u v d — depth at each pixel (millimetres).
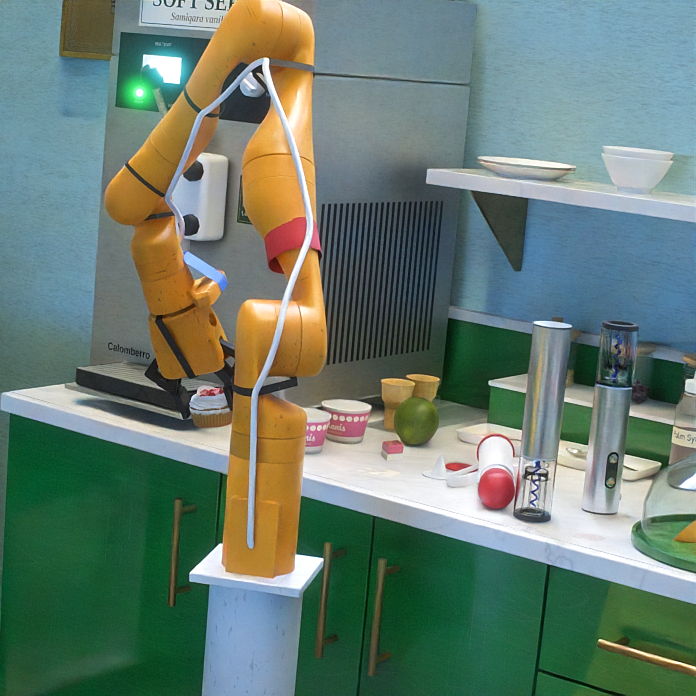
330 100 2692
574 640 2258
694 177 2813
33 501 2854
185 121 2297
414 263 2955
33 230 3748
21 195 3762
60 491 2812
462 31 2954
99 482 2756
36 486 2846
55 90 3673
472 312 3059
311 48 2235
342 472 2521
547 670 2286
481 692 2352
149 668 2727
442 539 2370
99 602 2781
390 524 2420
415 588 2404
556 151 2963
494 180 2790
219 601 2121
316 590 2510
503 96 3016
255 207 2140
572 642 2260
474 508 2383
